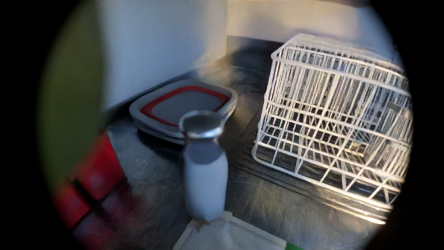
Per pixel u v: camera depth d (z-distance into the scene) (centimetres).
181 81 55.7
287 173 31.8
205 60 76.5
